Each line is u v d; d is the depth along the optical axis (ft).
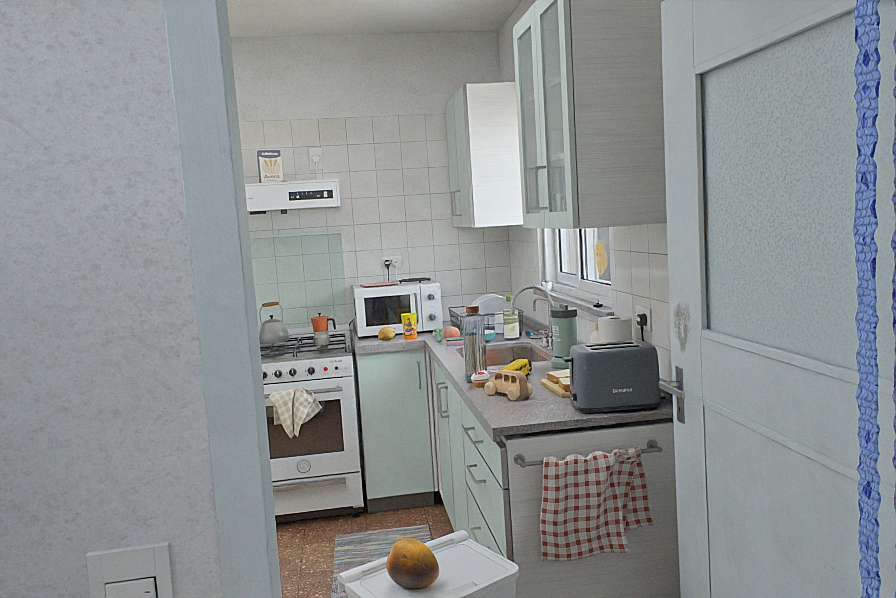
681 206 6.205
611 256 9.051
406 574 6.173
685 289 6.250
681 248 6.264
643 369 7.238
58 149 2.253
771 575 5.317
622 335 8.166
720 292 5.800
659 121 6.959
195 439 2.395
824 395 4.555
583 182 6.906
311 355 12.208
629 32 6.836
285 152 13.641
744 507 5.599
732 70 5.395
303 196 12.281
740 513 5.665
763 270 5.194
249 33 13.144
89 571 2.361
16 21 2.205
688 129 5.986
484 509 8.213
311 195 12.300
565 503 6.936
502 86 12.086
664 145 6.989
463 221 12.915
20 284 2.274
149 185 2.301
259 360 2.596
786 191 4.865
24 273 2.272
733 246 5.558
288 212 13.750
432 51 13.863
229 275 2.346
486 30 13.957
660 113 6.953
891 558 4.117
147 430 2.370
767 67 4.973
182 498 2.406
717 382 5.841
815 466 4.703
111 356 2.332
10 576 2.351
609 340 8.198
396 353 12.379
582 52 6.789
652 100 6.930
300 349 13.061
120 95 2.265
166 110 2.288
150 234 2.315
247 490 2.419
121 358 2.337
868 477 2.683
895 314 2.656
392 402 12.448
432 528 12.002
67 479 2.348
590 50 6.798
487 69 14.047
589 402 7.238
